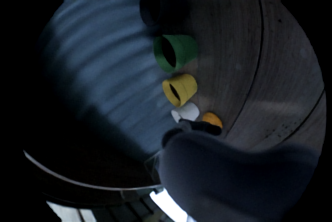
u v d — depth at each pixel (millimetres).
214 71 174
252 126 155
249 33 62
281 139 83
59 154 62
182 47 136
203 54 167
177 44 129
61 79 98
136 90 294
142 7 96
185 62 166
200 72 211
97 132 269
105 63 182
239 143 221
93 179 119
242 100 152
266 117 112
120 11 110
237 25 68
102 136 298
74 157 104
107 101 254
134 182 286
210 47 141
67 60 95
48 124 55
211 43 132
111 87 231
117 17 115
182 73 275
